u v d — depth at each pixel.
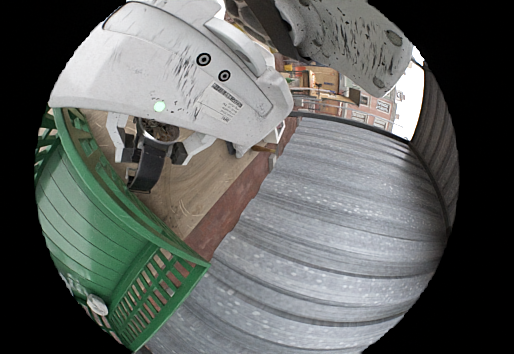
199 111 0.072
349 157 0.546
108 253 0.122
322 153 0.606
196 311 0.191
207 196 0.392
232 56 0.050
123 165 0.165
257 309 0.189
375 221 0.283
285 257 0.292
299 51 0.060
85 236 0.080
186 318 0.161
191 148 0.113
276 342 0.102
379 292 0.101
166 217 0.272
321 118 1.019
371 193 0.372
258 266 0.281
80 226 0.074
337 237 0.288
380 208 0.298
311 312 0.158
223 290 0.236
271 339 0.112
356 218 0.323
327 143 0.676
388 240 0.203
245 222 0.405
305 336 0.098
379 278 0.137
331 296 0.169
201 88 0.059
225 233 2.220
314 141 0.711
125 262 0.156
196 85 0.056
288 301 0.200
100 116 0.100
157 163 0.084
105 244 0.121
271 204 0.445
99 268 0.088
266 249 0.322
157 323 0.075
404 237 0.176
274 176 0.533
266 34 0.055
